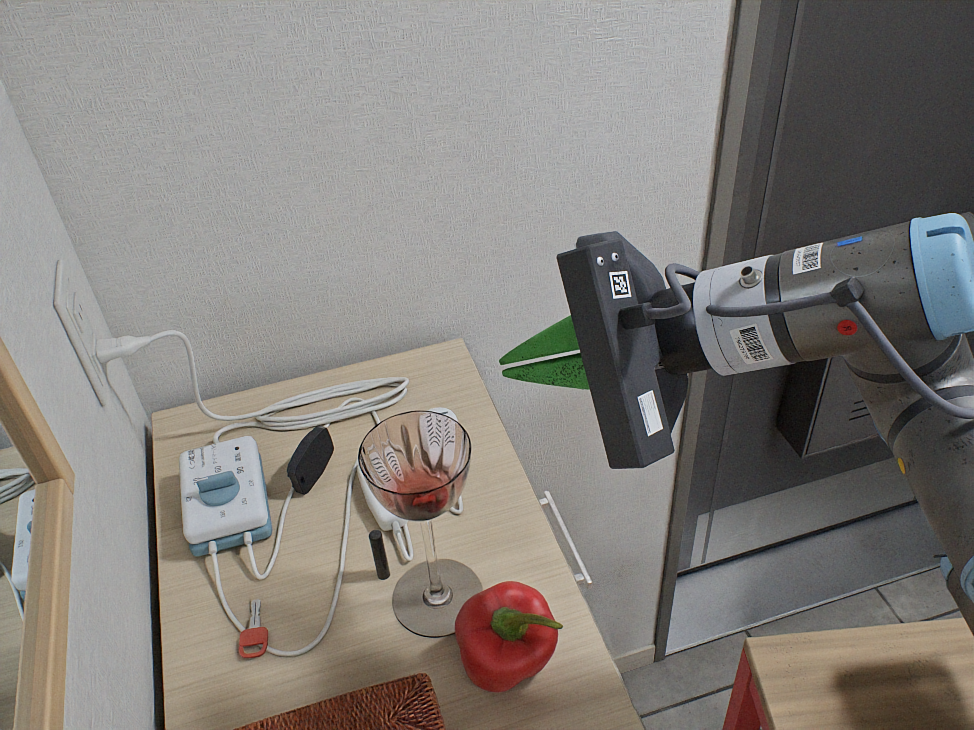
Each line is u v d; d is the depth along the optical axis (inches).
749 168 49.64
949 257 17.07
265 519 32.66
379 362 40.60
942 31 47.78
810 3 44.30
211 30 30.88
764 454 67.47
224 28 30.97
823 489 73.03
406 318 41.33
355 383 39.38
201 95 32.17
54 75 30.28
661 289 21.74
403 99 34.57
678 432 52.74
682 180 41.11
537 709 27.93
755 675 32.11
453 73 34.51
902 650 32.29
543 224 40.31
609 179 39.84
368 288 39.63
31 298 27.10
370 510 34.23
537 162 38.17
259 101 32.93
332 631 30.40
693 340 20.21
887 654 32.21
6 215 26.67
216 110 32.67
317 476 35.40
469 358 40.46
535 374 23.34
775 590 73.42
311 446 34.41
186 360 39.14
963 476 17.62
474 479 35.09
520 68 35.22
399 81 34.06
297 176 35.26
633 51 36.23
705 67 37.71
